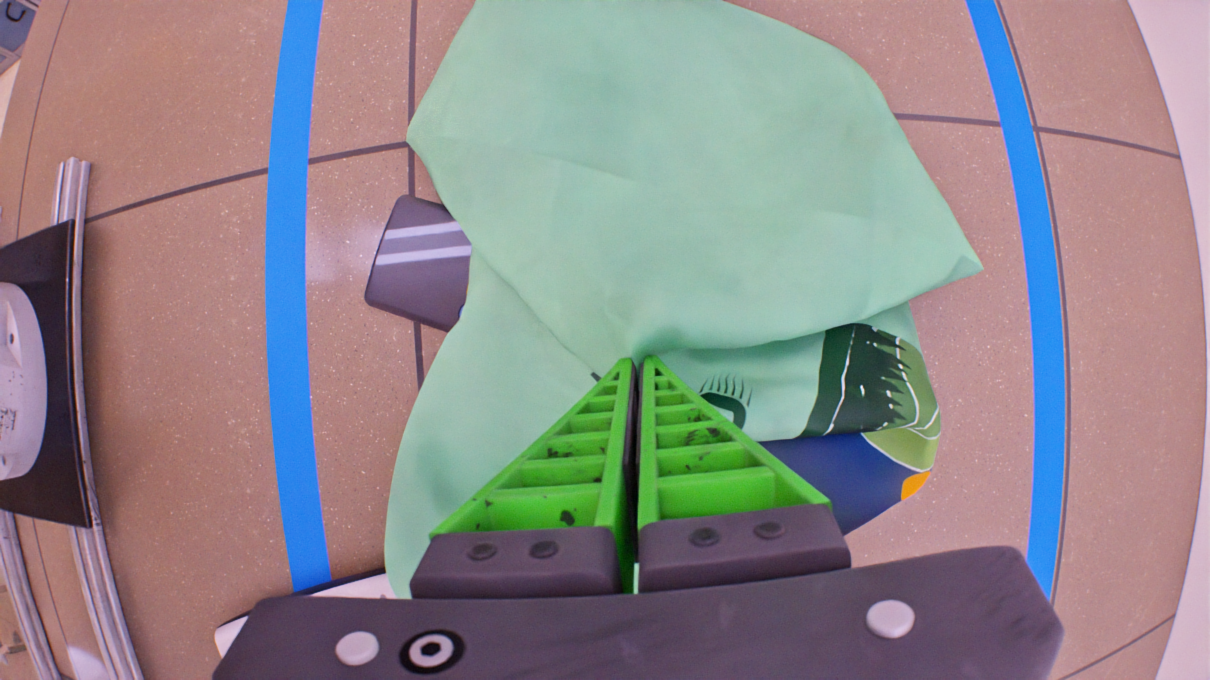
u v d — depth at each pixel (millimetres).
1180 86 231
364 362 279
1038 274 263
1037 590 59
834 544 81
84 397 288
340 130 280
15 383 234
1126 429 259
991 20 263
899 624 59
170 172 285
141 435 285
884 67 267
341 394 279
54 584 291
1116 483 260
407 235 256
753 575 82
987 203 265
